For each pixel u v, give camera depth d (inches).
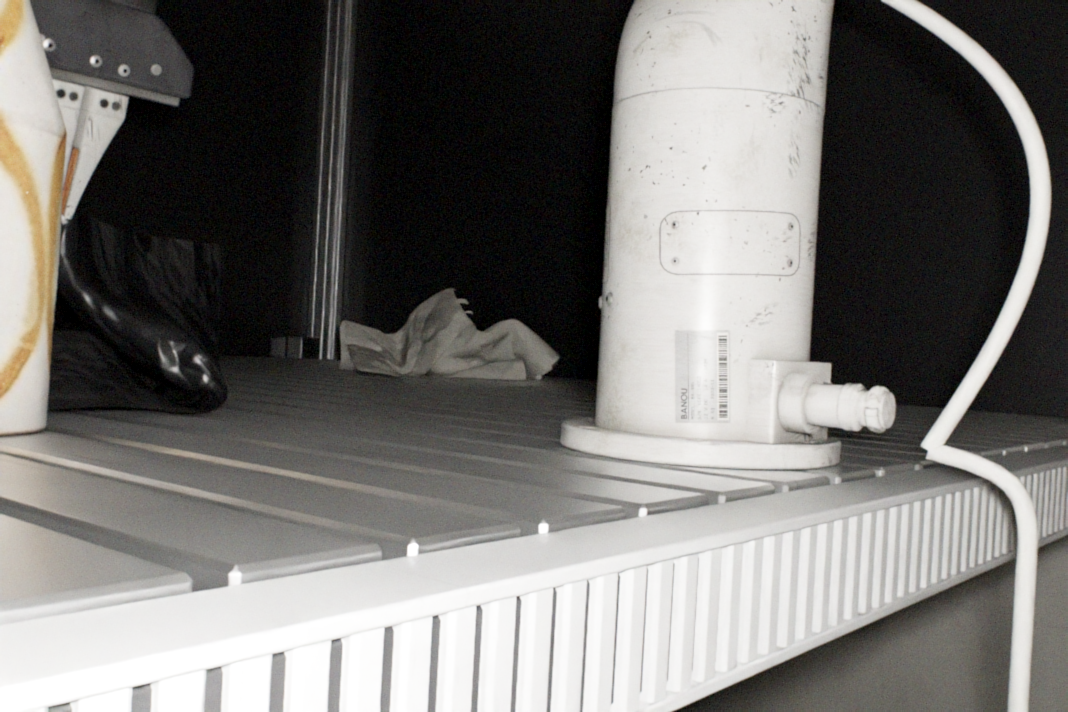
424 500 12.01
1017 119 16.48
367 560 9.01
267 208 66.60
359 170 68.94
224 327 64.59
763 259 17.23
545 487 13.35
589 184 57.11
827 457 17.45
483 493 12.53
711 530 11.50
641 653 10.26
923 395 45.51
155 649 6.25
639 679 10.25
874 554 14.84
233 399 26.95
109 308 21.94
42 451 14.20
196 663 6.34
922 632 51.11
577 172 57.64
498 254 61.12
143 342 22.00
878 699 52.38
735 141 17.09
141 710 6.25
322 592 7.84
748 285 17.16
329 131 68.51
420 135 65.43
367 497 11.74
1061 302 42.15
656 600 10.46
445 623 8.18
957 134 44.88
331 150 68.38
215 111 63.35
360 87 69.08
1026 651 15.66
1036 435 29.44
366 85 68.71
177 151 61.53
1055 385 42.21
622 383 17.91
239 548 8.67
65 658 6.00
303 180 68.66
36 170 15.85
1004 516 20.02
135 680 6.04
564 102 58.33
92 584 7.23
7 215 15.44
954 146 44.94
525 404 30.98
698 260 17.17
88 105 21.28
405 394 32.83
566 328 57.85
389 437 18.76
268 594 7.69
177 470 13.08
